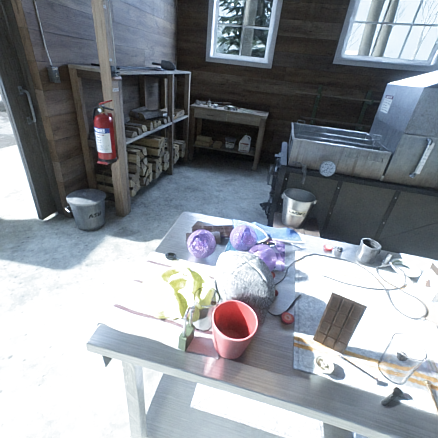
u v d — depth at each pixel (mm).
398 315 780
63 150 2320
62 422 1186
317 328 654
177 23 4013
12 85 1970
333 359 637
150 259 881
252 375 588
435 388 608
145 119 2962
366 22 3596
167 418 1043
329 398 565
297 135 2411
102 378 1349
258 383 575
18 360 1392
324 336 649
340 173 2238
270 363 616
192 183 3598
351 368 623
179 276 763
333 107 4080
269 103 4249
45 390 1285
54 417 1199
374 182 2169
